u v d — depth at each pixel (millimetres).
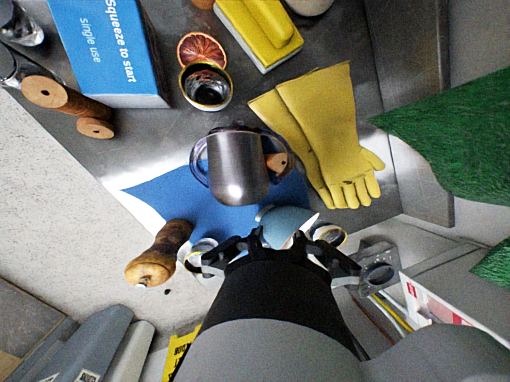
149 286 170
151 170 242
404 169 304
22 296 1122
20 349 999
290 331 60
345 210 333
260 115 238
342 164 274
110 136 211
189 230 259
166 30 196
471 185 57
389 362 58
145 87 170
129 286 1295
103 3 146
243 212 291
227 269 133
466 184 58
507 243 70
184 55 203
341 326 73
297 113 234
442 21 176
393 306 715
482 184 54
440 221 298
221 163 187
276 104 235
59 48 184
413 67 214
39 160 929
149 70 167
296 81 221
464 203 264
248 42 199
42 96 148
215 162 190
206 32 203
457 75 196
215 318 73
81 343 1057
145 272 162
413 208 333
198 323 1477
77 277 1192
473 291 216
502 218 233
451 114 53
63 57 187
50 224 1046
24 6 169
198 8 195
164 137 231
